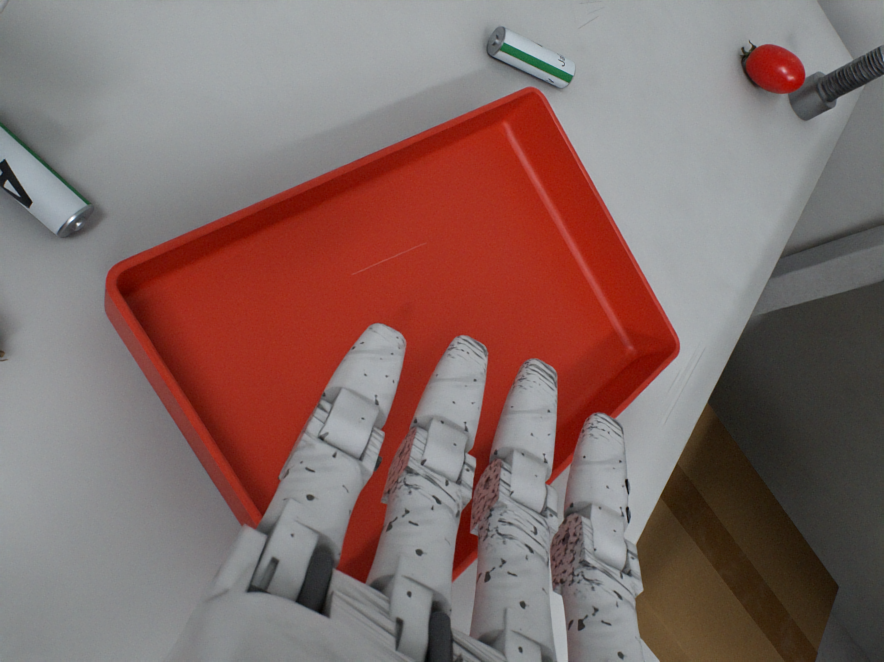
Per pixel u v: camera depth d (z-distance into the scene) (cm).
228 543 23.0
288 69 28.5
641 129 40.8
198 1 27.0
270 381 24.7
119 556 21.2
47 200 21.1
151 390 22.8
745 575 74.4
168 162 24.9
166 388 20.6
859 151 66.4
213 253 24.4
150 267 21.7
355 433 12.5
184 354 23.3
